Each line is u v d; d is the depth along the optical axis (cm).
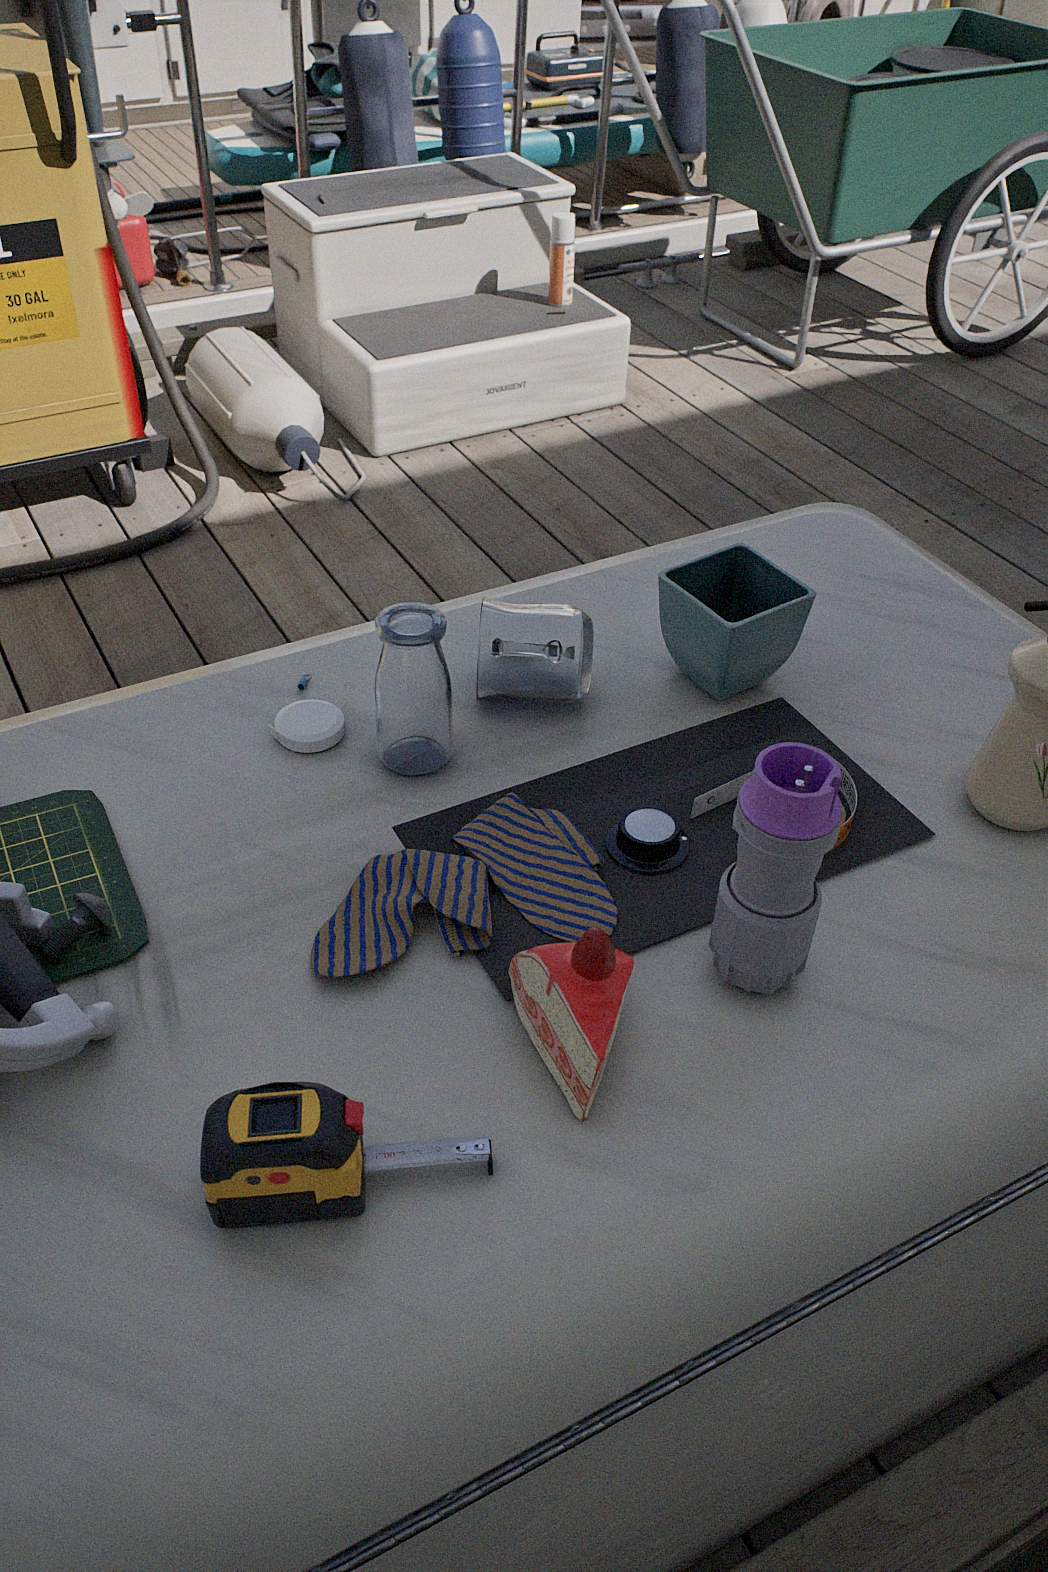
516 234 284.4
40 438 236.2
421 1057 75.1
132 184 411.8
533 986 73.6
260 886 85.0
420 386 263.8
